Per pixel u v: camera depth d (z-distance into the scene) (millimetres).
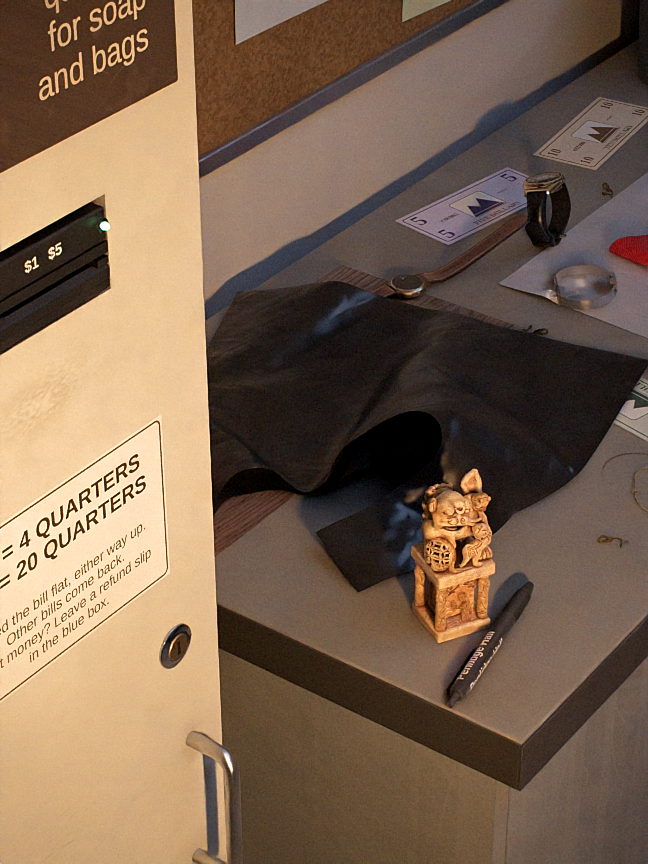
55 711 1174
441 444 1491
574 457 1586
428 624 1420
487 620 1422
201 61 1677
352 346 1729
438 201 1955
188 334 1161
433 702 1365
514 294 1810
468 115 2093
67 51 997
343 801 1498
